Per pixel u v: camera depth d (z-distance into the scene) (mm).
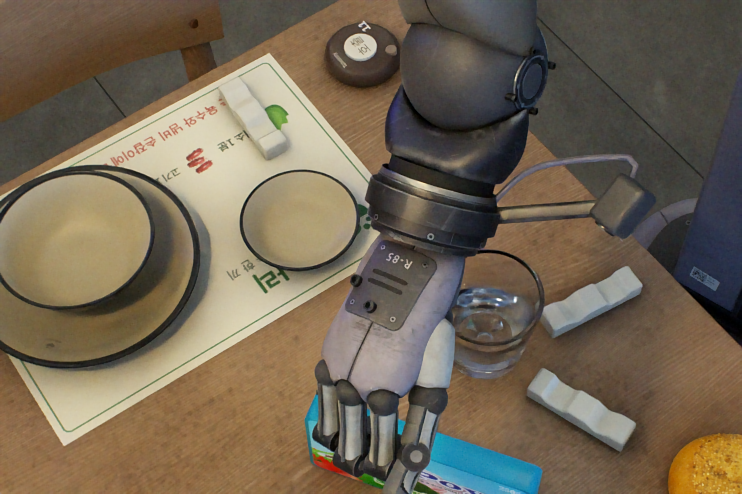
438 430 929
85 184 983
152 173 1044
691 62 2022
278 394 946
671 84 2001
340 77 1079
